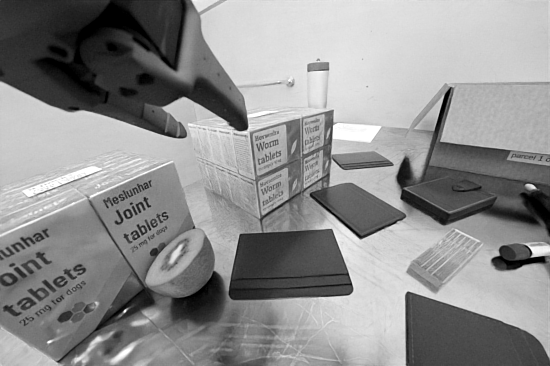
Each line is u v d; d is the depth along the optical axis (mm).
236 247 195
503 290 127
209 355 113
